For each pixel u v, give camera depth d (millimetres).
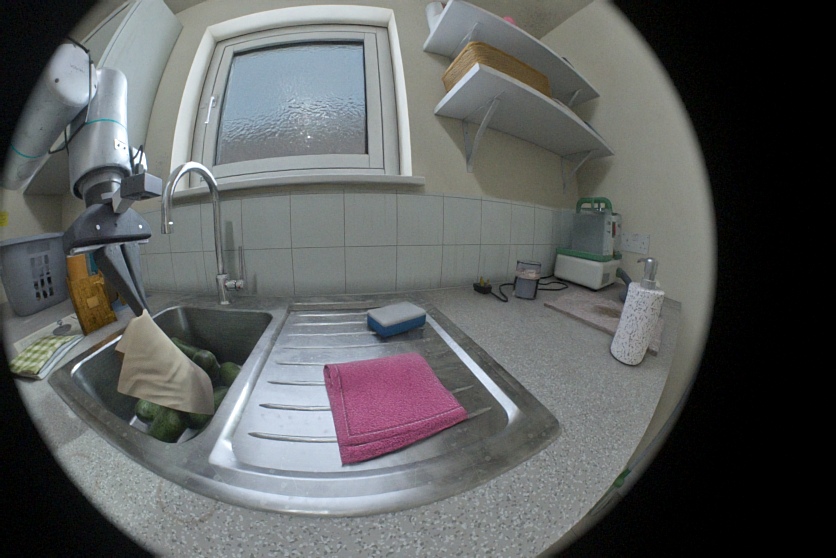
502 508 50
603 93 291
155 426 153
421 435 149
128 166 151
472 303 480
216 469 91
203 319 448
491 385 201
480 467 96
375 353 313
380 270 594
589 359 169
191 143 573
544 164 595
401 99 566
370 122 637
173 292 537
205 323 450
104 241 124
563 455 67
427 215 580
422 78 513
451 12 284
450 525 52
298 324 411
